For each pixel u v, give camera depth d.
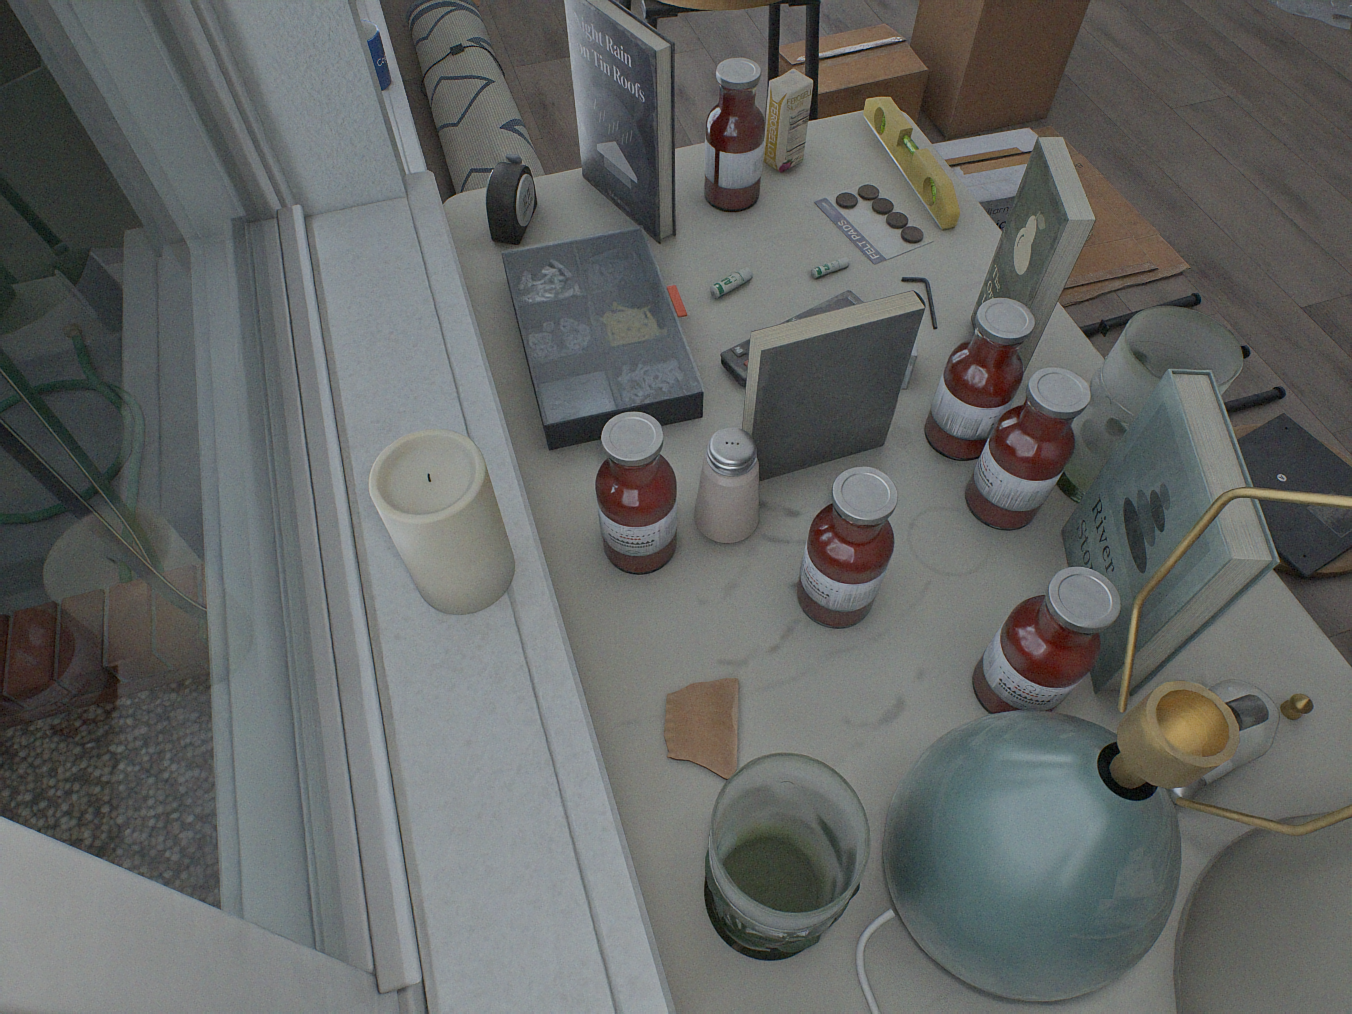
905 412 0.866
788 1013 0.586
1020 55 2.183
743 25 2.630
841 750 0.683
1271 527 1.619
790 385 0.719
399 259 0.797
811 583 0.702
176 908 0.253
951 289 0.959
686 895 0.626
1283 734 0.689
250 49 0.703
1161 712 0.396
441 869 0.514
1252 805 0.659
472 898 0.505
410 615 0.603
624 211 1.025
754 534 0.790
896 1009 0.587
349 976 0.386
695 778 0.671
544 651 0.588
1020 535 0.788
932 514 0.801
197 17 0.633
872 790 0.666
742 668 0.720
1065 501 0.808
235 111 0.674
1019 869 0.456
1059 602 0.581
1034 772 0.457
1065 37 2.183
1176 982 0.592
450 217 1.026
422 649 0.589
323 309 0.763
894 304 0.699
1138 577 0.644
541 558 0.629
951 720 0.695
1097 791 0.425
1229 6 2.682
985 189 1.784
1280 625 0.740
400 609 0.605
